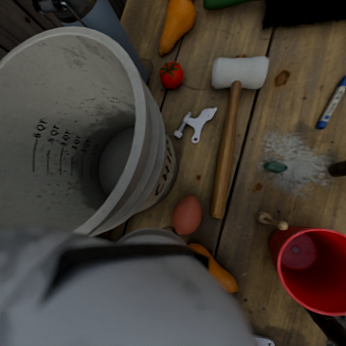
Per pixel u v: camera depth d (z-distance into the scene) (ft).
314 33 1.151
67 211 0.914
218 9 1.359
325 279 0.846
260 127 1.156
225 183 1.055
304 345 0.940
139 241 0.321
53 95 0.893
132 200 0.594
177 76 1.229
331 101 1.043
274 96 1.161
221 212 1.040
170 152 0.952
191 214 1.014
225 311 0.167
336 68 1.089
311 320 0.948
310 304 0.725
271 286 1.016
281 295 0.998
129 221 1.301
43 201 0.870
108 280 0.164
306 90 1.115
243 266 1.067
